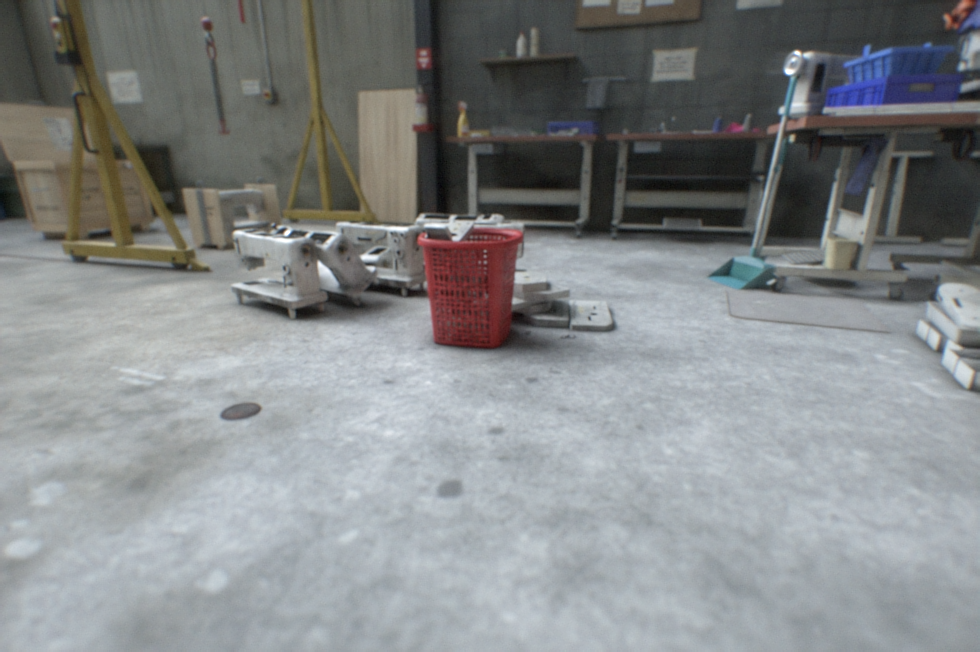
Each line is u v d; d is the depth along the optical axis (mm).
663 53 4070
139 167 2921
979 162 3684
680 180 4307
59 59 2749
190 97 5526
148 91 5668
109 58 5694
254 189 4096
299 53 5000
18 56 5902
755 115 4008
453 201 4971
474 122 4684
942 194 3802
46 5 5738
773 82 3910
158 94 5639
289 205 5144
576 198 4400
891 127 2175
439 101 4719
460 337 1795
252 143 5463
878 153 2165
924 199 3844
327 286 2343
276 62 5102
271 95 5155
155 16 5362
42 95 6144
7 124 4027
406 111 4797
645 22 4030
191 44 5331
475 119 4673
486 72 4522
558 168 4579
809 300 2347
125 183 4452
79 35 2783
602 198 4541
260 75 5197
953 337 1657
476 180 4596
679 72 4076
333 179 5297
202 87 5444
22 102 5976
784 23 3784
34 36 5917
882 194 2245
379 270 2625
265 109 5295
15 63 5881
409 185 4923
